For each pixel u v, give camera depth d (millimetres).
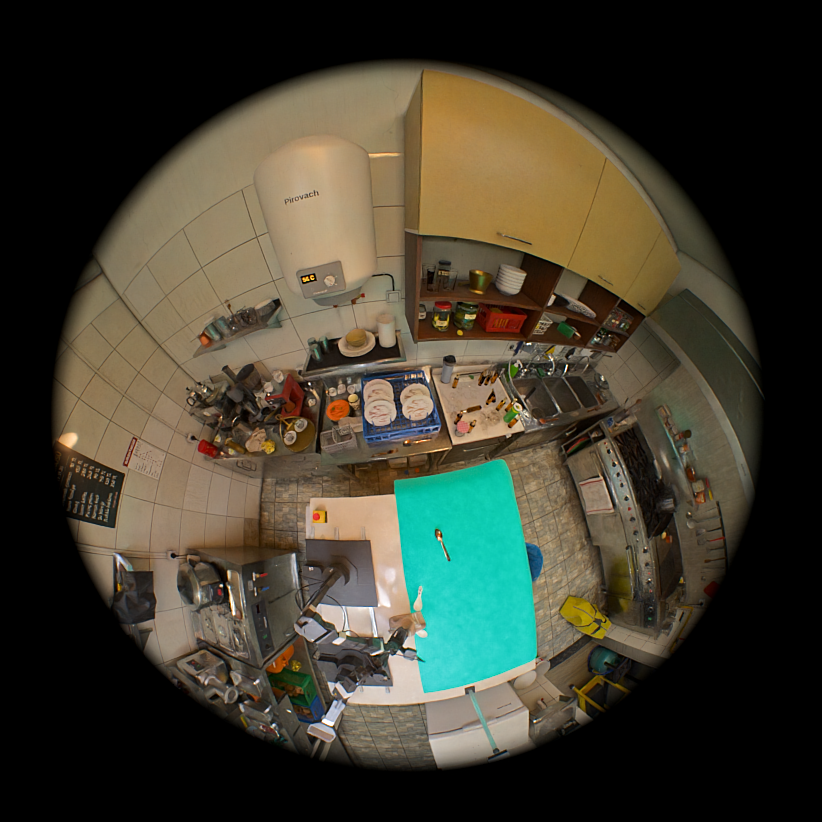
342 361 946
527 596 556
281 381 1004
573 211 240
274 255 514
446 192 279
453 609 574
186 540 540
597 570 1017
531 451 1967
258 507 1522
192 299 463
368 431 1179
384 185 371
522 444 1655
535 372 1534
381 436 1080
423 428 1087
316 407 1233
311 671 485
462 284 730
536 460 1900
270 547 1329
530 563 1001
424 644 461
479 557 722
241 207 256
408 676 335
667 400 696
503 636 443
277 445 1064
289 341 965
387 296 857
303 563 1295
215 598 366
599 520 1112
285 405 1097
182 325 535
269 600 681
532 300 737
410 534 803
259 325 628
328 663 321
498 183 233
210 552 624
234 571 560
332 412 1227
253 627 401
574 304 717
